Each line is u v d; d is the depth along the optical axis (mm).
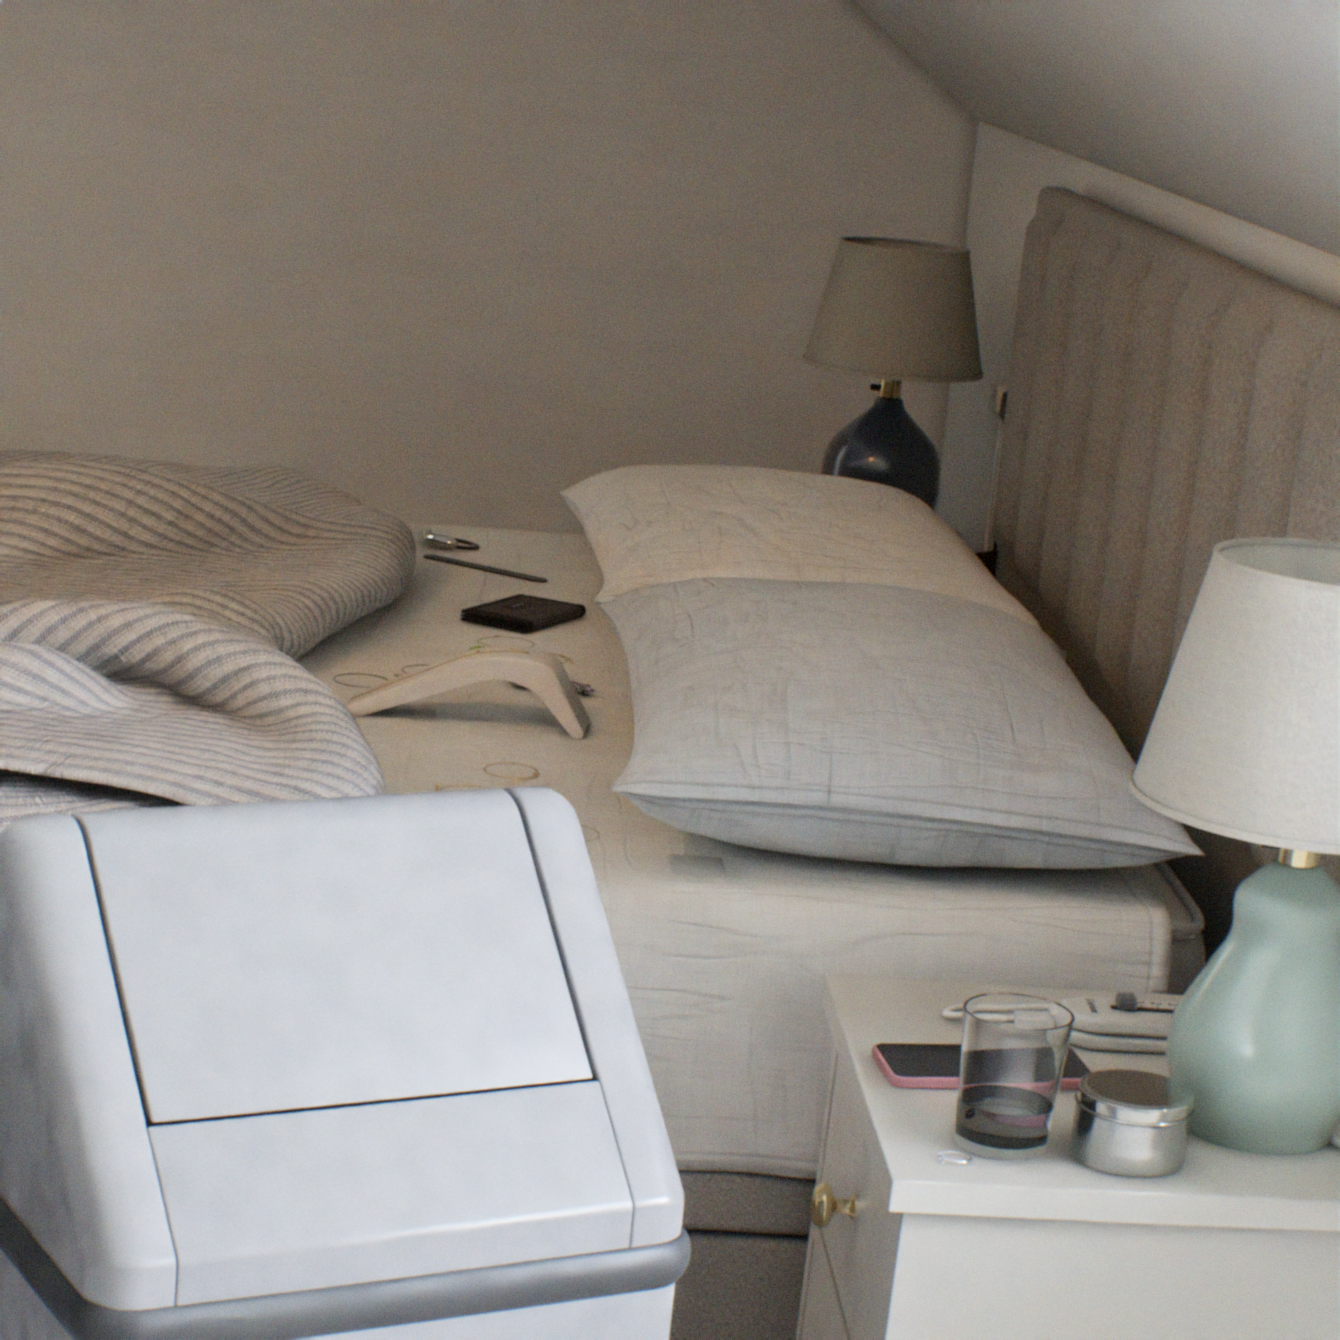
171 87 4667
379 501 4825
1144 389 3081
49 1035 1641
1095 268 3373
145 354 4764
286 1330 1628
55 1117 1628
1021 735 2545
